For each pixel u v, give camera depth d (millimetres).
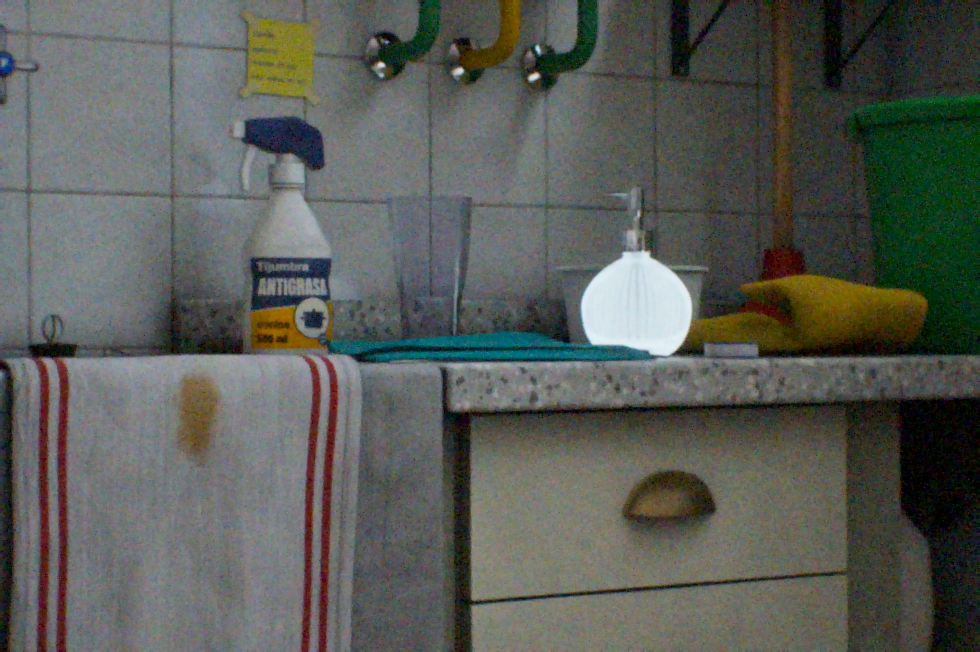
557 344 2055
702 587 2098
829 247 2805
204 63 2350
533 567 1997
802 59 2783
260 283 2238
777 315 2583
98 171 2286
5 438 1685
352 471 1836
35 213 2250
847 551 2213
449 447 1969
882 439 2239
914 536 2356
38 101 2252
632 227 2242
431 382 1883
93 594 1713
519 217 2558
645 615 2062
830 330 2224
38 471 1690
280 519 1798
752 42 2741
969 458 2631
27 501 1685
